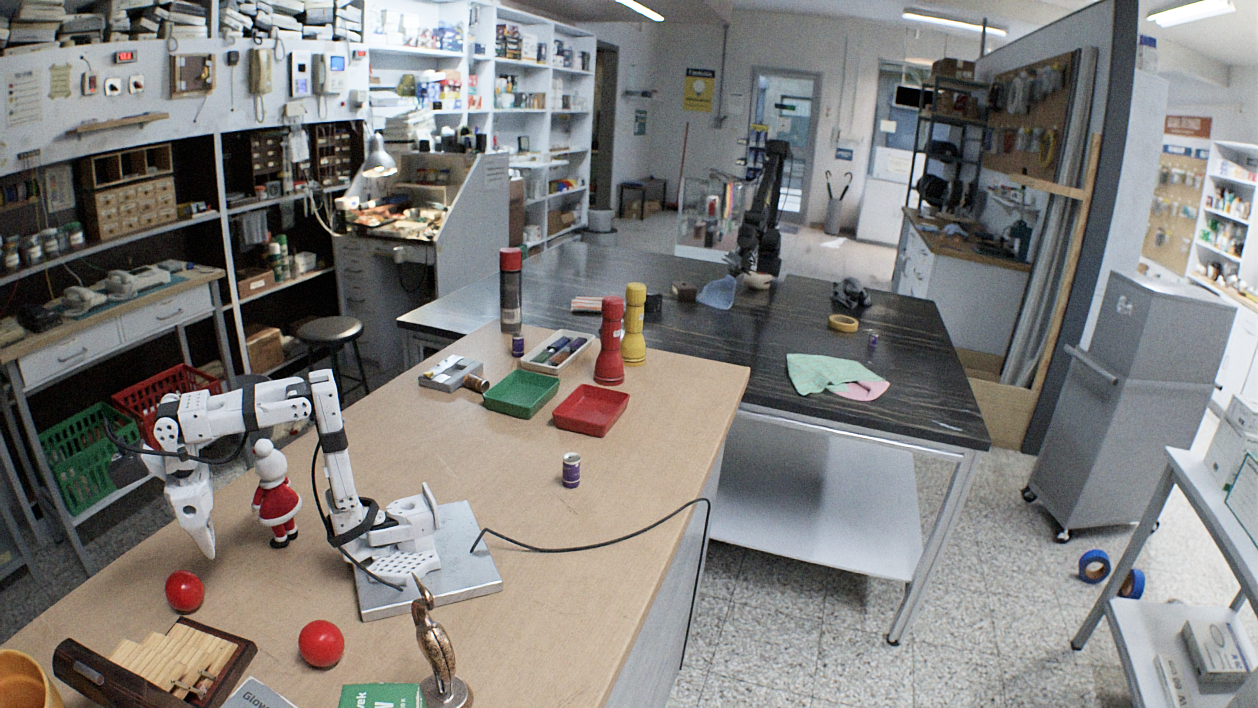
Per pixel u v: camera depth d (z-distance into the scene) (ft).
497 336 4.584
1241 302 9.630
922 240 11.007
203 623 1.797
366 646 1.863
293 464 2.816
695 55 25.533
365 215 9.647
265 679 1.645
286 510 2.195
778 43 24.121
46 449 5.431
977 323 10.018
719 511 6.120
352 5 8.946
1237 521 3.045
